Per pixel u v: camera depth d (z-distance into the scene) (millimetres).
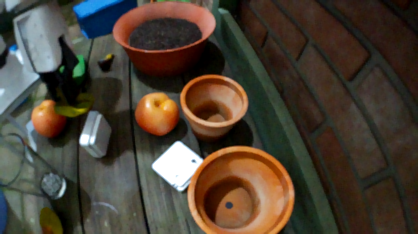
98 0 1662
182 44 465
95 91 449
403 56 155
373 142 225
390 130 197
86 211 310
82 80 444
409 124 166
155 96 362
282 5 353
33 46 209
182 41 452
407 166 171
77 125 399
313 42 315
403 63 158
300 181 304
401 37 150
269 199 289
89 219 303
